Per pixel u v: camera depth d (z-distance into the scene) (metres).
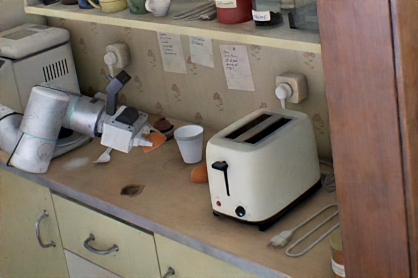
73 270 2.172
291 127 1.722
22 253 2.382
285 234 1.626
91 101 2.033
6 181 2.307
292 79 1.920
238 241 1.651
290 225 1.682
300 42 1.586
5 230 2.421
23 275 2.428
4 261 2.501
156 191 1.928
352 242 1.267
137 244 1.886
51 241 2.207
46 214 2.174
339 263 1.446
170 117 2.390
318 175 1.800
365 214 1.228
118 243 1.950
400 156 1.145
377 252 1.235
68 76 2.485
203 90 2.238
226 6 1.779
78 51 2.646
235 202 1.680
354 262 1.278
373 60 1.125
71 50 2.499
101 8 2.084
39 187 2.165
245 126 1.783
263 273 1.554
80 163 2.156
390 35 1.092
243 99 2.129
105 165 2.120
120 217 1.881
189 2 2.058
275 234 1.656
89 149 2.243
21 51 2.354
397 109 1.125
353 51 1.146
